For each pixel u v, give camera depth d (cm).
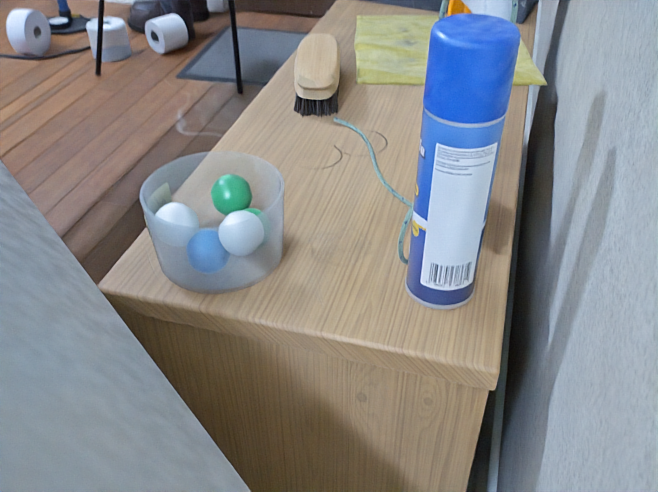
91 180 153.4
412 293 52.5
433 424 53.2
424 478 58.1
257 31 227.1
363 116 77.5
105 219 141.2
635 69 38.5
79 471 28.4
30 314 39.2
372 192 64.8
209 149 164.7
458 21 41.1
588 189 47.7
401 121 76.5
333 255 57.0
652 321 26.0
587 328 38.9
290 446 60.9
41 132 171.5
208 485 35.5
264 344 53.0
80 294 48.3
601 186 42.6
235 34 178.3
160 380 44.1
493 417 85.9
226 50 213.8
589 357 36.9
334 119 76.2
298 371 53.9
